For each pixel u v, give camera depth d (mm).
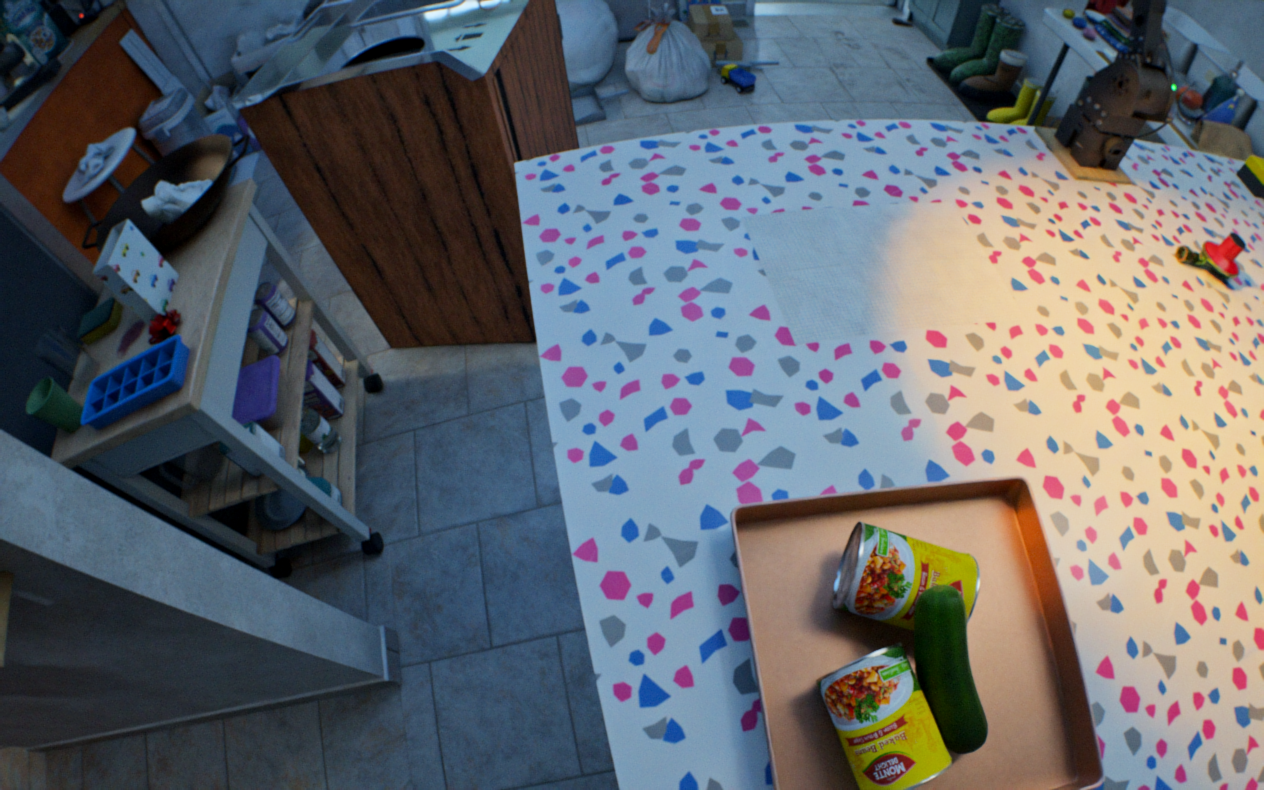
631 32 2162
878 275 613
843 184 661
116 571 561
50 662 702
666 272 611
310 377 1250
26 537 423
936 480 540
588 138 1962
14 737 1079
